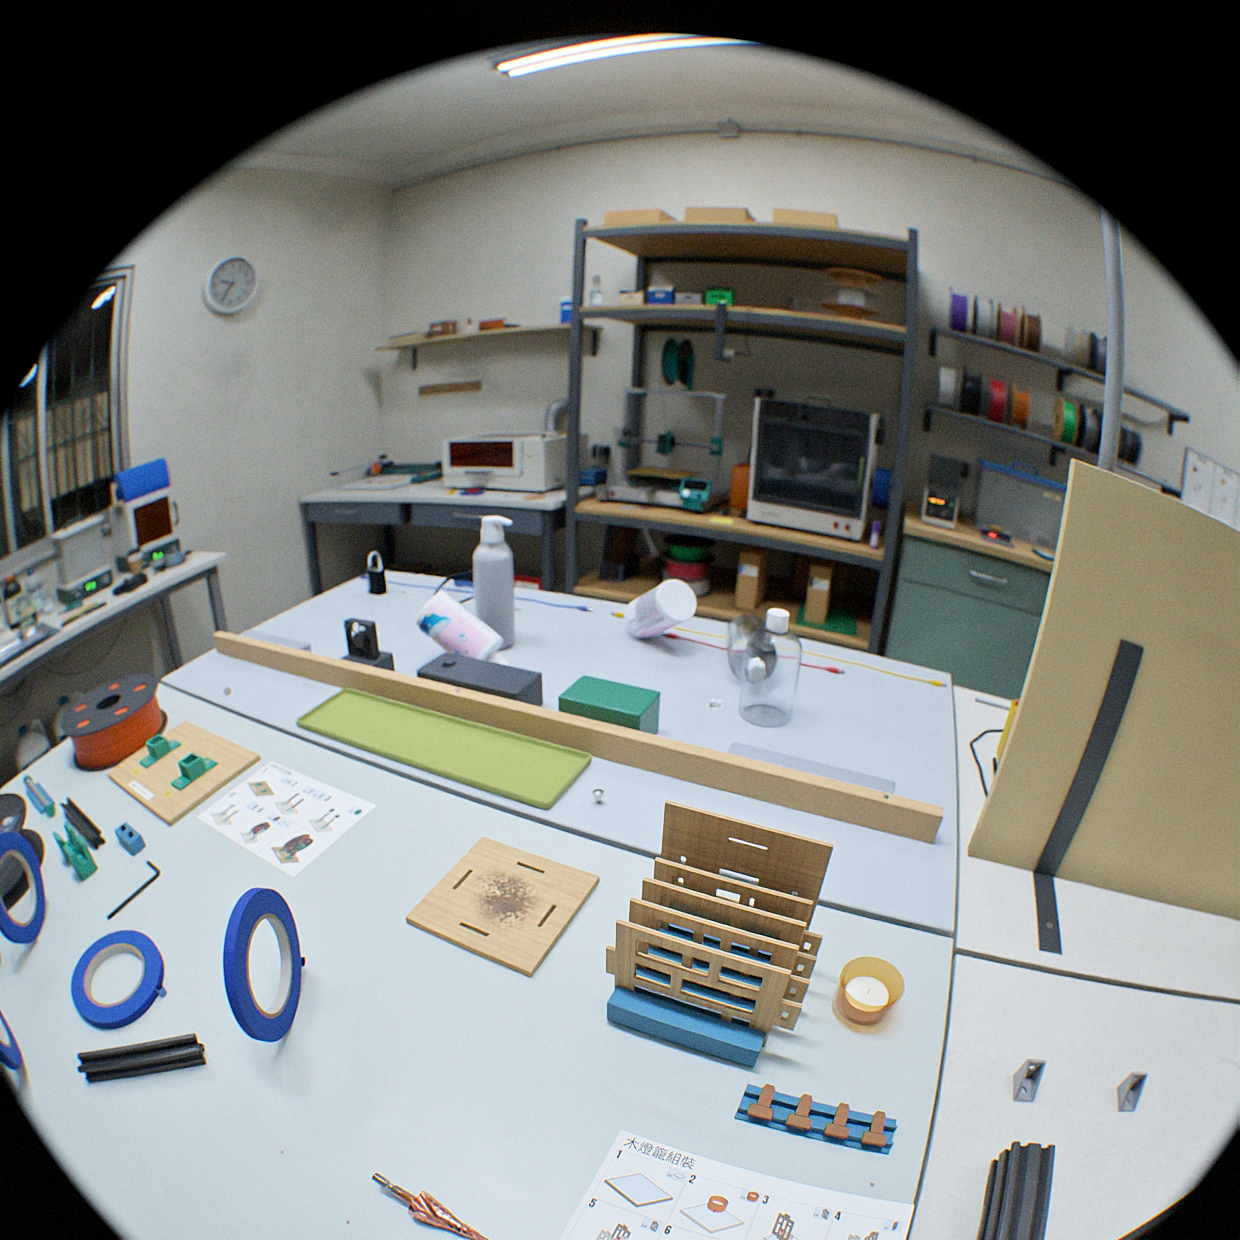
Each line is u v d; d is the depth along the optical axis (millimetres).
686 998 460
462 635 941
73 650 1775
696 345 2355
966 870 666
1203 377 1422
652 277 2248
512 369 2700
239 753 761
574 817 704
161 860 583
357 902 573
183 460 2031
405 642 1096
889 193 1661
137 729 757
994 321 1802
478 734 836
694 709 918
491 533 971
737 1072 442
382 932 544
